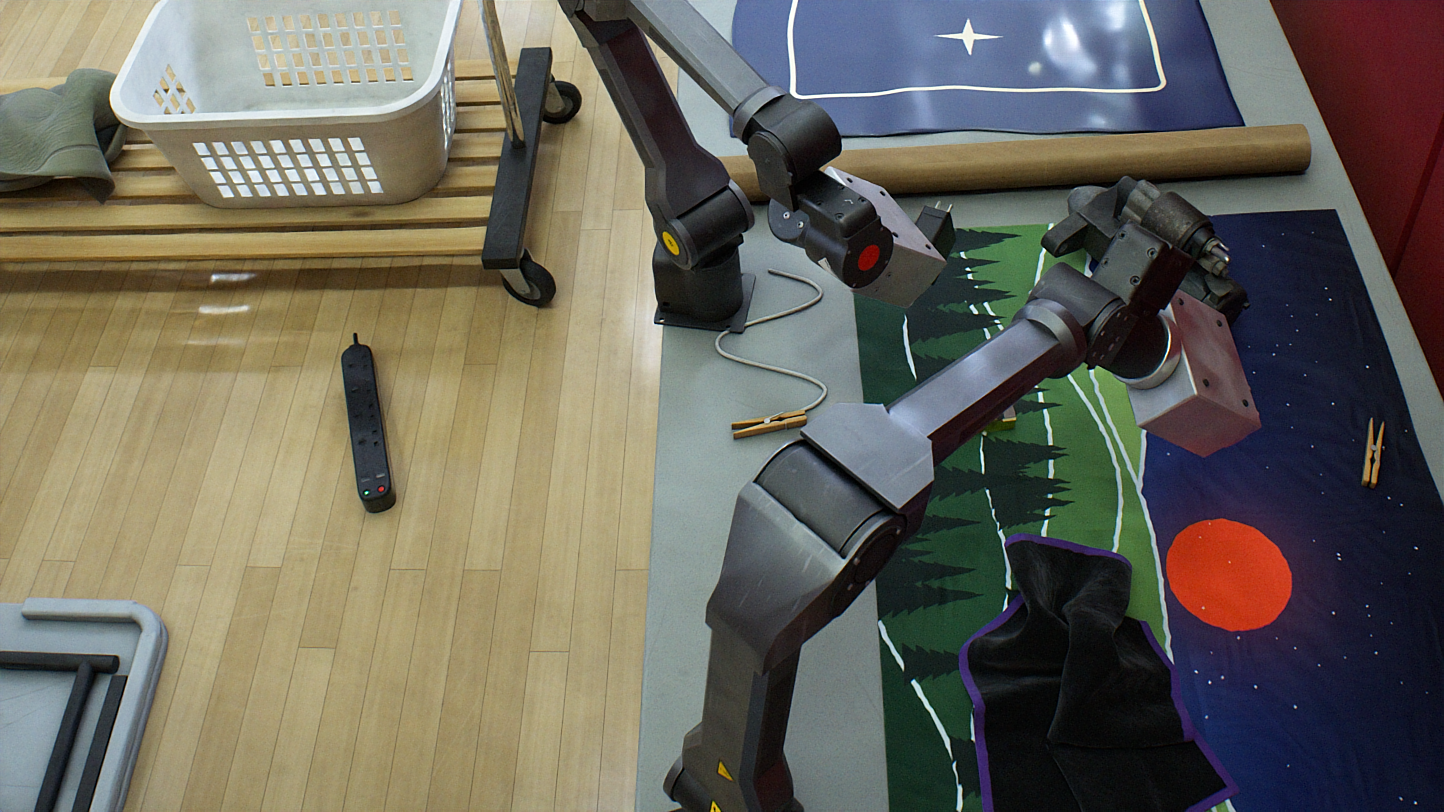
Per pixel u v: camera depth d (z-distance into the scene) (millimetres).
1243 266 1431
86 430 2291
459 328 2401
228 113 2249
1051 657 1102
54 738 1846
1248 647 1116
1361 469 1233
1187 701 1088
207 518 2141
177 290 2524
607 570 2019
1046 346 943
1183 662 1114
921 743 1086
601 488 2129
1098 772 1039
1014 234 1498
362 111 2224
